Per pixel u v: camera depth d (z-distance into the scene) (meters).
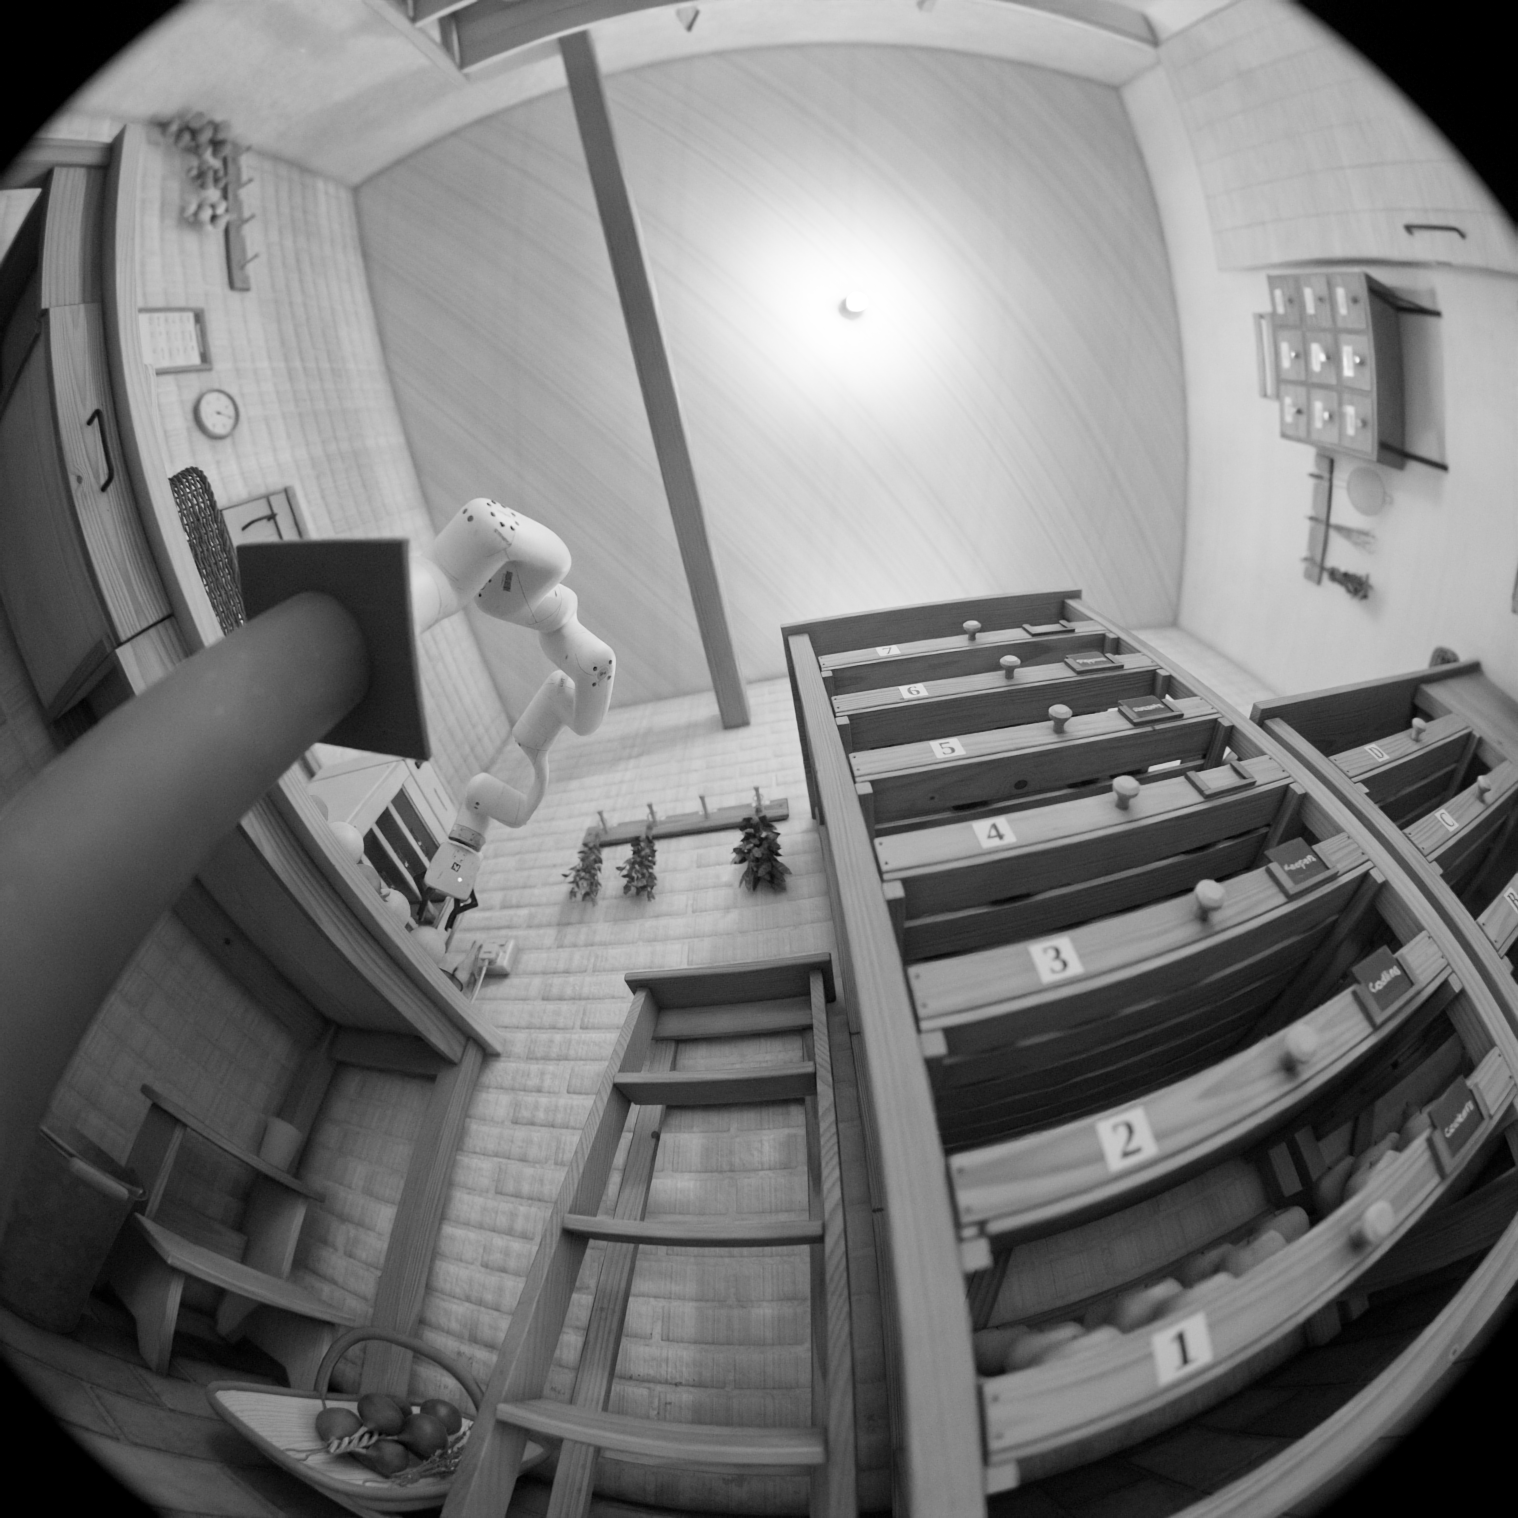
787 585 1.962
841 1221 0.422
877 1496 0.216
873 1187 0.616
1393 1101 0.326
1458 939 0.188
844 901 0.511
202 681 0.236
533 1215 0.671
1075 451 1.589
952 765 0.652
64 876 0.115
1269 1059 0.242
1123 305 1.201
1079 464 1.617
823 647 1.141
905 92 0.784
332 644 0.355
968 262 1.218
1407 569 0.631
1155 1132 0.246
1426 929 0.221
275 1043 0.821
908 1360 0.176
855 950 0.460
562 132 0.905
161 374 0.502
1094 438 1.547
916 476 1.709
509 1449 0.178
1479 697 0.377
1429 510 0.476
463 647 1.975
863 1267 0.545
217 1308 0.306
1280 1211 0.237
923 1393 0.154
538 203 1.089
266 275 0.700
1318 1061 0.215
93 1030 0.382
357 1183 0.698
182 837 0.204
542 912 1.316
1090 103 0.620
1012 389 1.486
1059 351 1.370
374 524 1.434
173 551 0.380
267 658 0.290
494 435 1.605
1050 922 0.574
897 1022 0.391
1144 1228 0.446
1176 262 0.990
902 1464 0.218
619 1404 0.384
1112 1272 0.413
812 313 1.386
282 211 0.624
